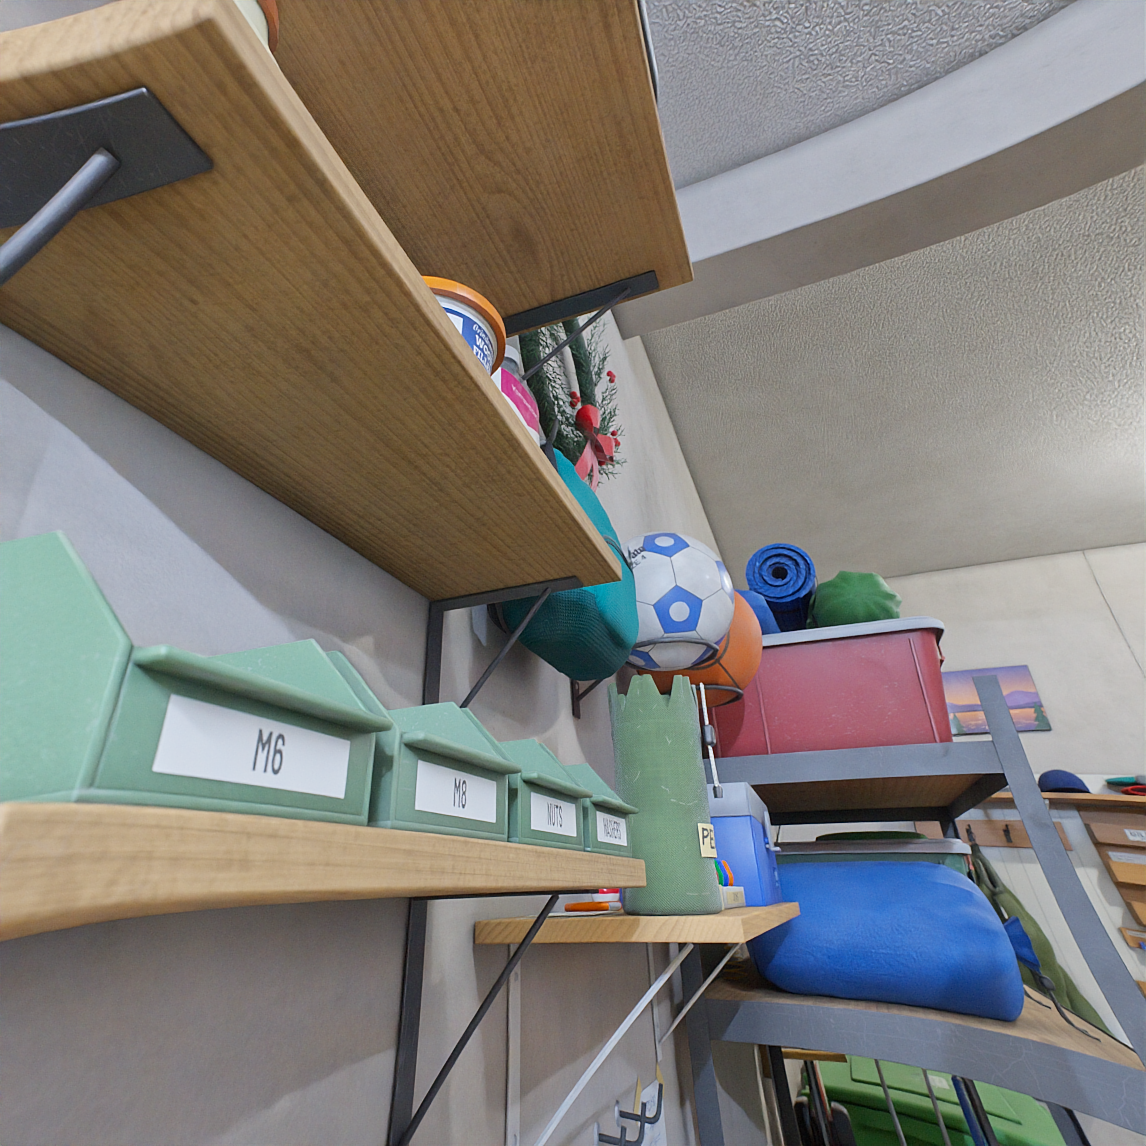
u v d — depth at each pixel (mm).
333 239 298
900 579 4277
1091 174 1662
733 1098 1559
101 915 172
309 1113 439
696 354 2445
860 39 1618
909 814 2059
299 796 206
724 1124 1434
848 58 1644
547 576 617
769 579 1654
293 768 205
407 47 545
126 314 335
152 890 155
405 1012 525
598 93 573
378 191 642
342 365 366
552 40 541
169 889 159
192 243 300
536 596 688
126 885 150
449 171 626
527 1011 716
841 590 1511
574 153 615
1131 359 2607
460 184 637
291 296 324
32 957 316
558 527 534
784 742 1417
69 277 318
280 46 548
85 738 154
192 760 174
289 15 533
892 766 1239
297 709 208
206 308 331
